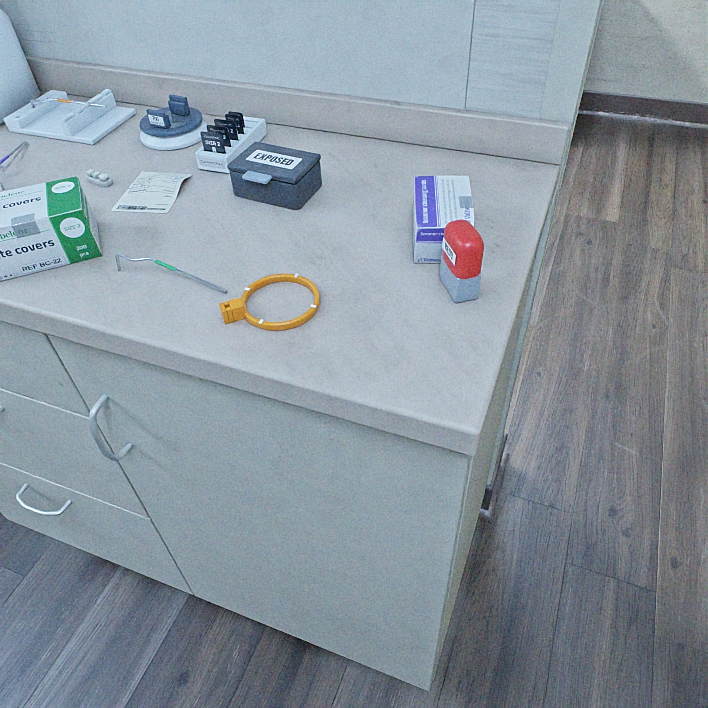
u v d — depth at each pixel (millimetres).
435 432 486
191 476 767
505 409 1110
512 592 1234
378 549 712
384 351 532
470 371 512
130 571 1298
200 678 1144
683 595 1216
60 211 605
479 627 1189
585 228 2114
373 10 715
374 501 635
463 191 629
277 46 790
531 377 1640
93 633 1210
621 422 1523
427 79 747
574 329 1763
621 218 2148
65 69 926
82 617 1233
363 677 1134
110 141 840
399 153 783
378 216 682
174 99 832
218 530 864
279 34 778
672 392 1584
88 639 1202
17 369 739
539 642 1165
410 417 485
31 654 1187
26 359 710
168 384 626
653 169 2373
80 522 1094
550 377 1637
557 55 674
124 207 716
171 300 593
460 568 957
